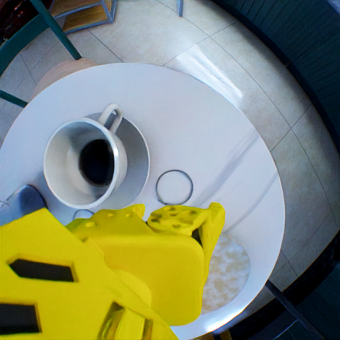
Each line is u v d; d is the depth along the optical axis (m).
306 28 0.519
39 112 0.206
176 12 0.897
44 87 0.464
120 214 0.060
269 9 0.604
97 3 0.677
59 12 0.656
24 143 0.208
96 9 0.835
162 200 0.206
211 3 0.889
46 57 0.912
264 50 0.899
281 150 0.919
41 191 0.210
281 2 0.511
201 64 0.909
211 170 0.207
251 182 0.207
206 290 0.207
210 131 0.205
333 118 0.776
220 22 0.896
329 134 0.910
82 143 0.184
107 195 0.137
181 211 0.061
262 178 0.206
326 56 0.539
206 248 0.068
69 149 0.174
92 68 0.204
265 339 0.281
